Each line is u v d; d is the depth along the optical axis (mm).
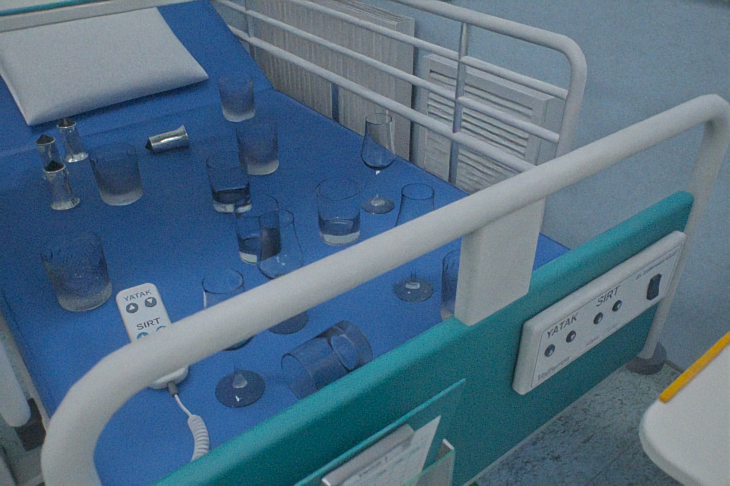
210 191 1274
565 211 1622
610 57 1370
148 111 1596
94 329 929
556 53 1477
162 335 423
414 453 601
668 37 1255
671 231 869
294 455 559
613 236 782
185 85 1654
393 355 612
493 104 1586
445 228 544
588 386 948
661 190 1384
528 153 1543
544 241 1120
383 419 624
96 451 755
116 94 1540
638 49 1313
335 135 1492
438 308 964
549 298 730
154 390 830
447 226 545
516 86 1526
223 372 855
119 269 1052
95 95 1506
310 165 1362
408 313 955
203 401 814
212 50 1784
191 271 1048
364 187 1278
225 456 516
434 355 629
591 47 1398
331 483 487
